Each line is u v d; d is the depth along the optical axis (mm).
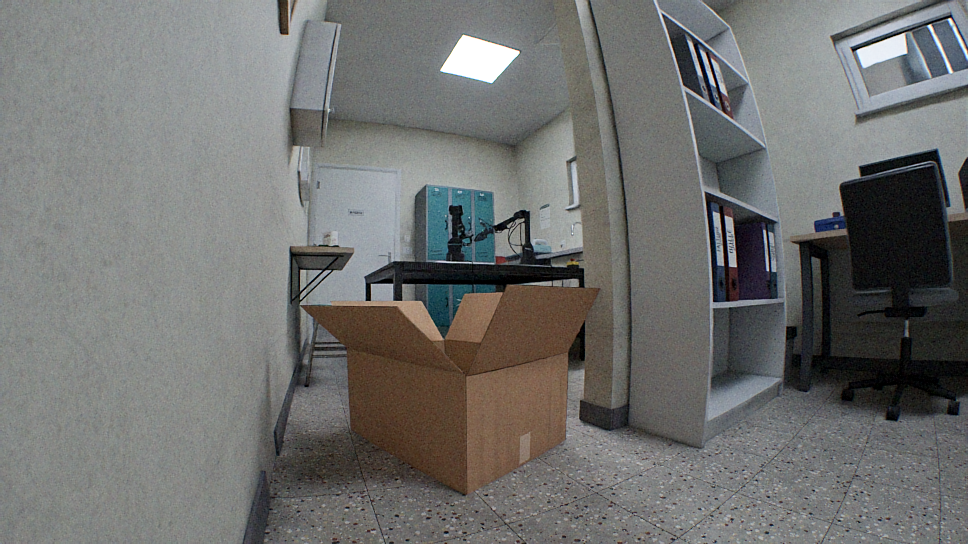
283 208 1320
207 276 413
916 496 277
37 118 85
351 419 1197
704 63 1038
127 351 199
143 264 230
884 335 1087
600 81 1224
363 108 3806
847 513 365
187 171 314
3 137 66
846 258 1252
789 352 1272
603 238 1209
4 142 67
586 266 1295
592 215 1259
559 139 4005
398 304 1547
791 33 1390
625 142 1176
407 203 4309
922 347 855
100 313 165
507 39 2661
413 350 830
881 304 743
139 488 181
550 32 1430
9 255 81
